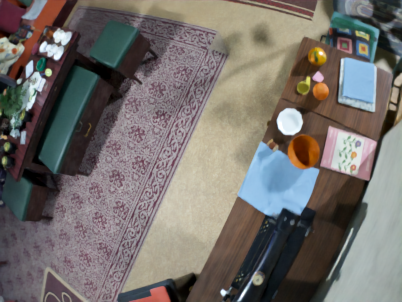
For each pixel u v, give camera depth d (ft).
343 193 2.955
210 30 7.018
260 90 6.228
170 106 6.965
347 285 1.964
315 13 6.081
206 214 6.102
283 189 3.228
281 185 3.249
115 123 7.498
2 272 8.420
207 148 6.409
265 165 3.369
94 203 7.239
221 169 6.190
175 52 7.262
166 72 7.227
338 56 3.281
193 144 6.554
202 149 6.448
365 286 1.553
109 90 6.949
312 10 6.112
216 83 6.660
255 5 6.713
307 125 3.277
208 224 6.039
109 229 6.905
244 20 6.745
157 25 7.712
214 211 6.052
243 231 3.304
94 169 7.459
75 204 7.491
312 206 3.066
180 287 4.875
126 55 6.358
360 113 3.046
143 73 7.501
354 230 2.678
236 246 3.294
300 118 3.271
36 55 6.690
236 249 3.286
